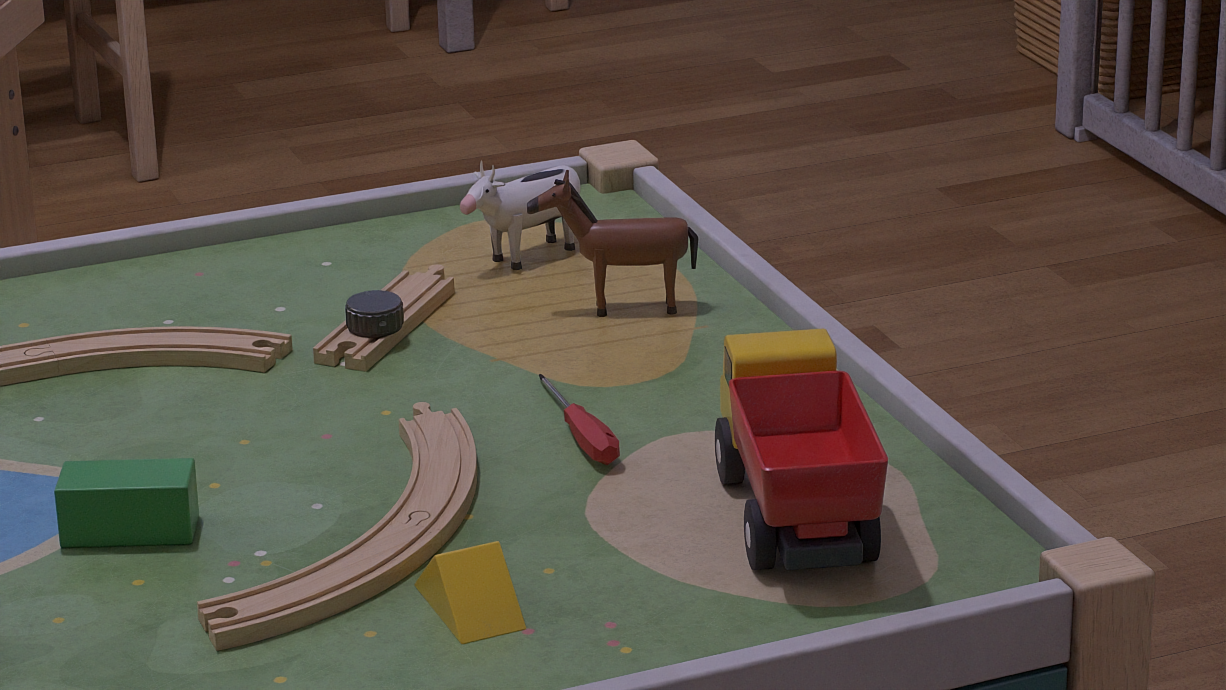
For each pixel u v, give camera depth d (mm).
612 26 4143
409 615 1716
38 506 1849
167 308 2125
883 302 3257
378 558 1754
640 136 3743
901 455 1891
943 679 1681
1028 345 3147
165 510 1788
